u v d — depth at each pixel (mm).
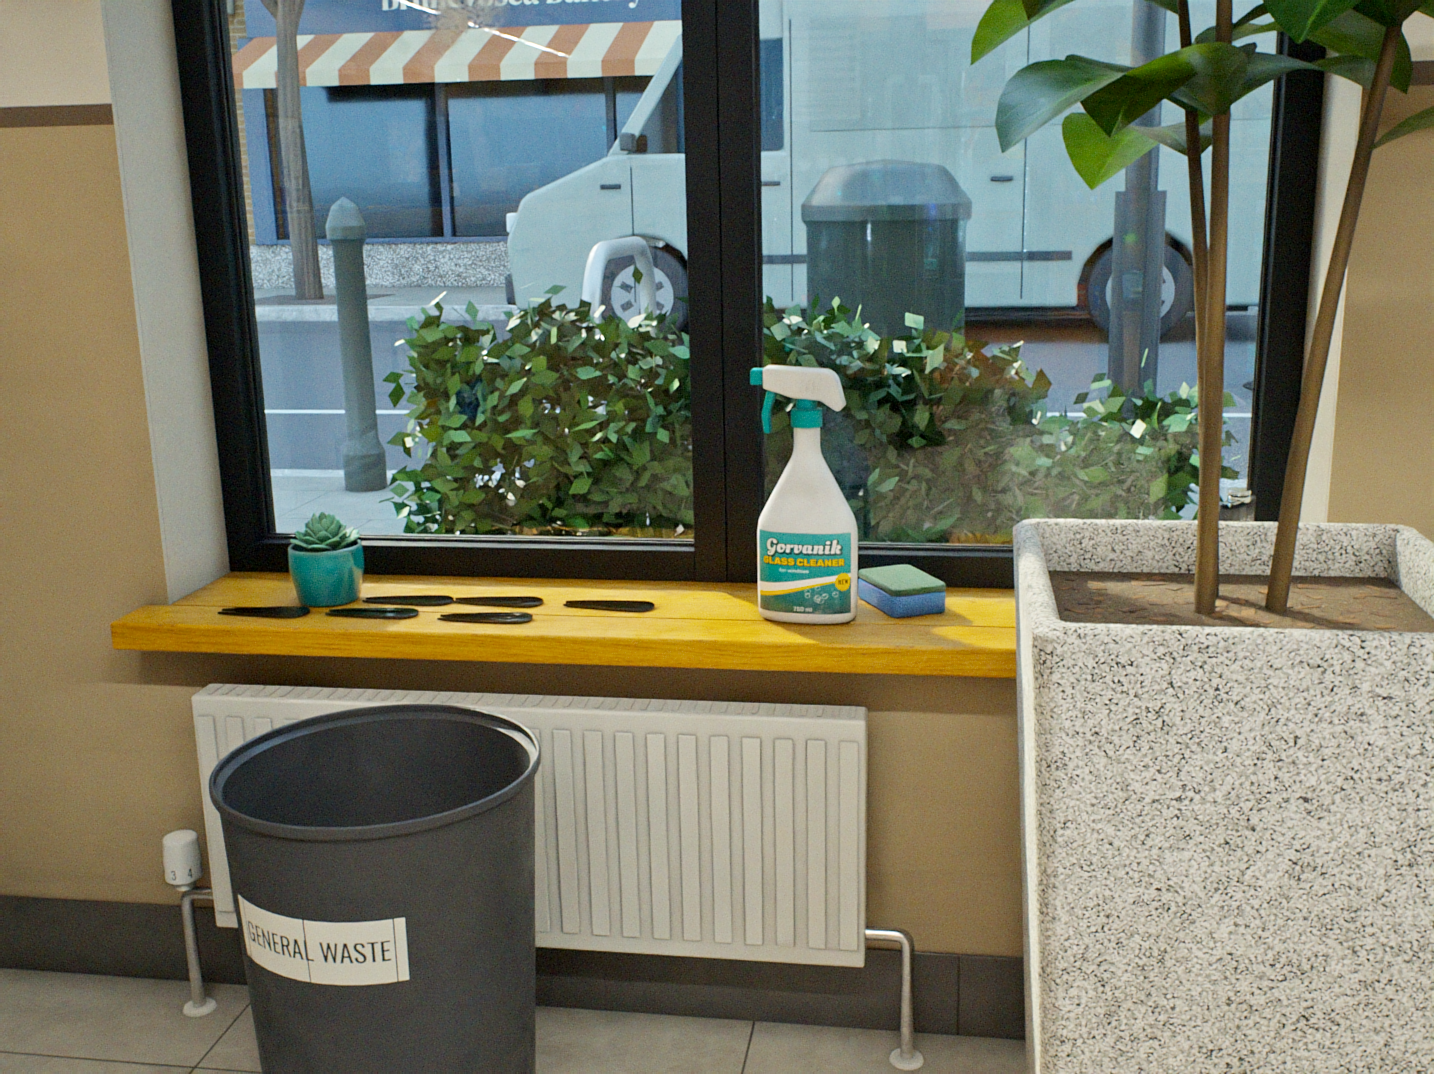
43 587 1673
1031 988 1260
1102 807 1061
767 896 1533
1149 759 1045
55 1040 1648
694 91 1569
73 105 1531
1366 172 1119
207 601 1662
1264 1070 1101
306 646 1554
